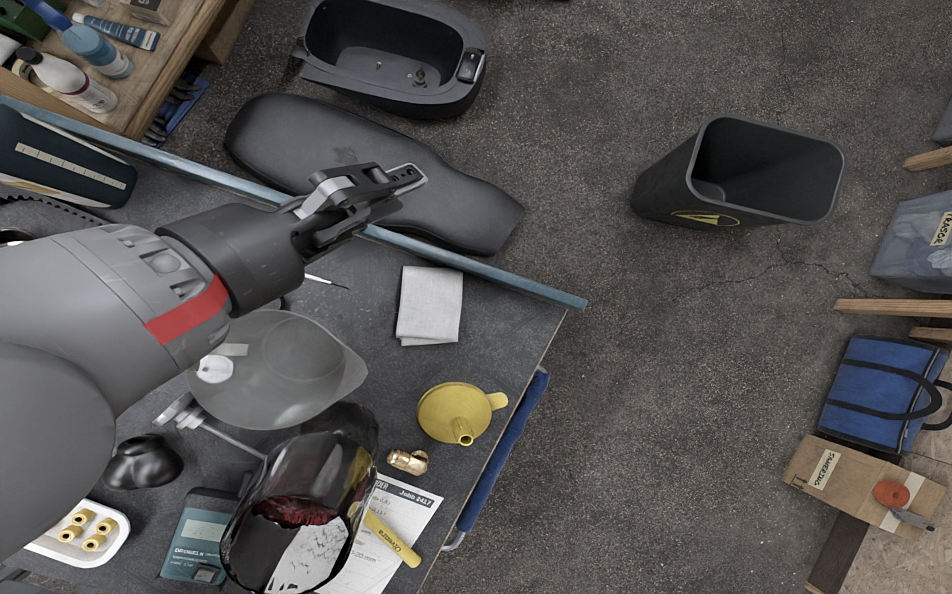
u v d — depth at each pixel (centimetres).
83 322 19.7
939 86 159.8
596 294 146.0
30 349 17.3
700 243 149.8
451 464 54.6
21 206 50.3
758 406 151.0
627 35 148.4
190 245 24.6
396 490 53.8
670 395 148.0
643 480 146.6
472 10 143.4
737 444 150.0
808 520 152.2
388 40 135.9
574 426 144.6
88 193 45.2
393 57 139.9
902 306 133.2
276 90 136.9
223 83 135.4
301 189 131.0
